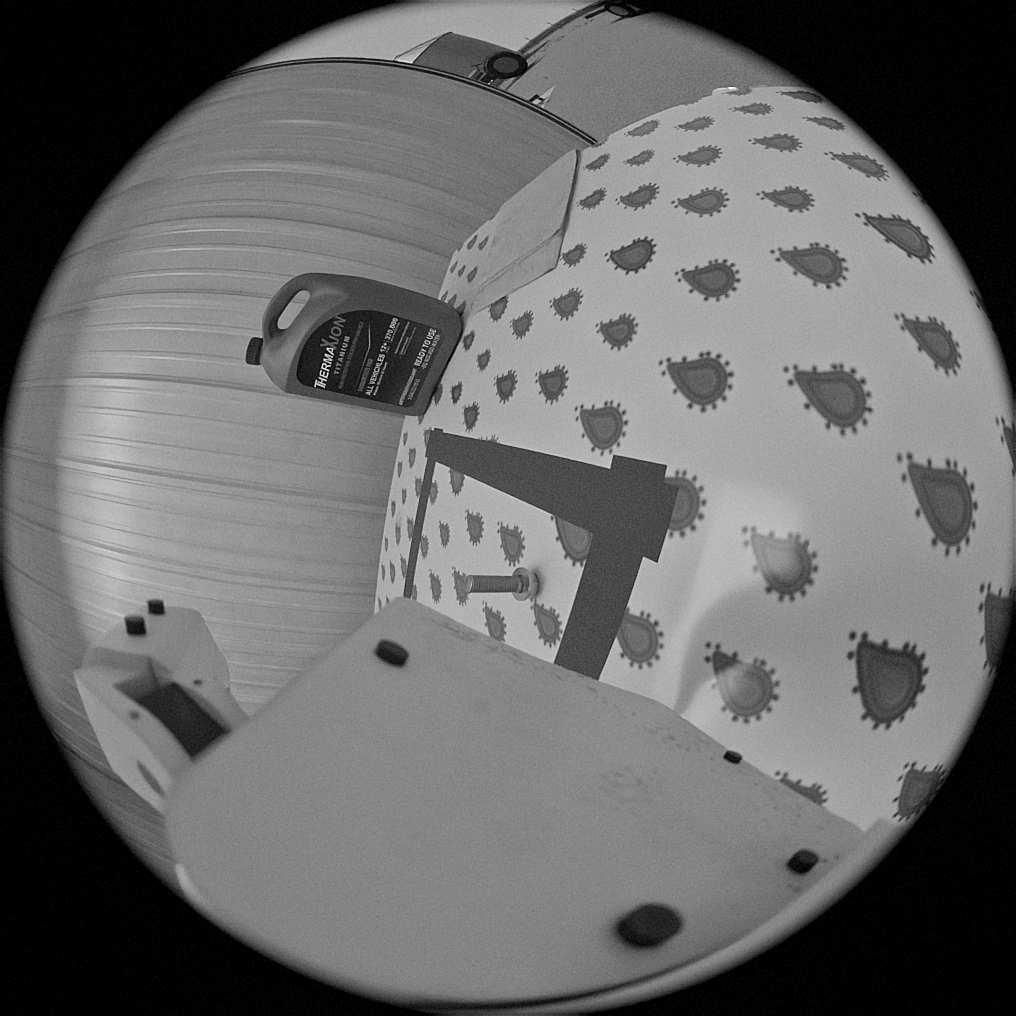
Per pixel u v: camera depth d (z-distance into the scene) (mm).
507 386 312
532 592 238
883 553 69
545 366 264
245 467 672
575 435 227
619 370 198
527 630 244
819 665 84
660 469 168
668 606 153
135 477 478
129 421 445
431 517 434
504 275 350
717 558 135
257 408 656
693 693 131
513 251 336
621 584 180
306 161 455
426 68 409
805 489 103
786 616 102
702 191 132
